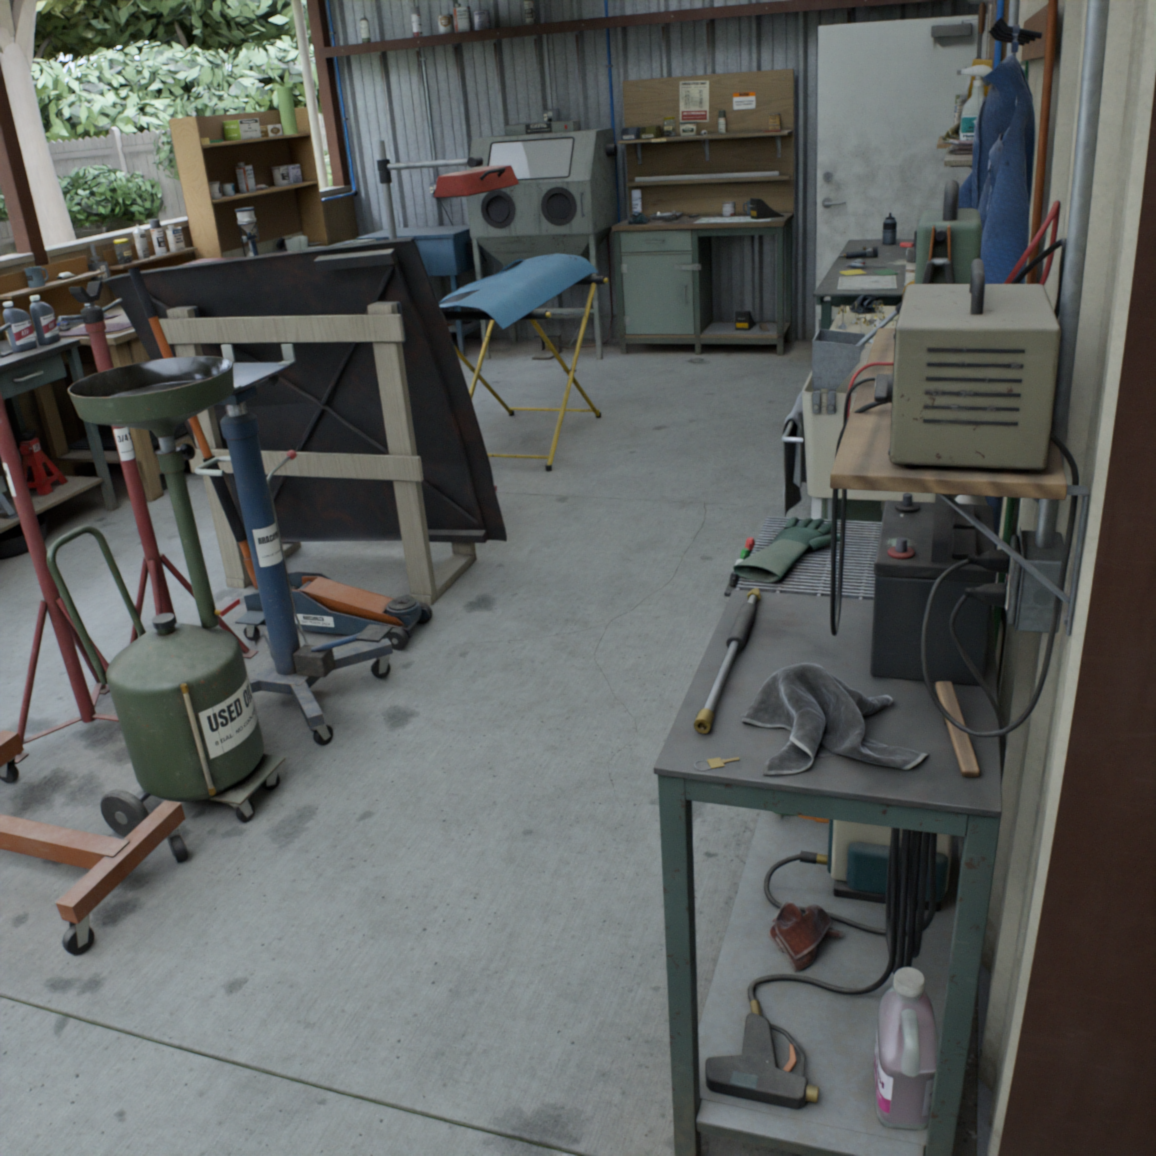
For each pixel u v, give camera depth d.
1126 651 1.118
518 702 3.299
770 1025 1.899
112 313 5.591
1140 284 0.968
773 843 2.390
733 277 7.507
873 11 6.520
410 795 2.893
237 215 6.283
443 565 4.217
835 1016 1.930
